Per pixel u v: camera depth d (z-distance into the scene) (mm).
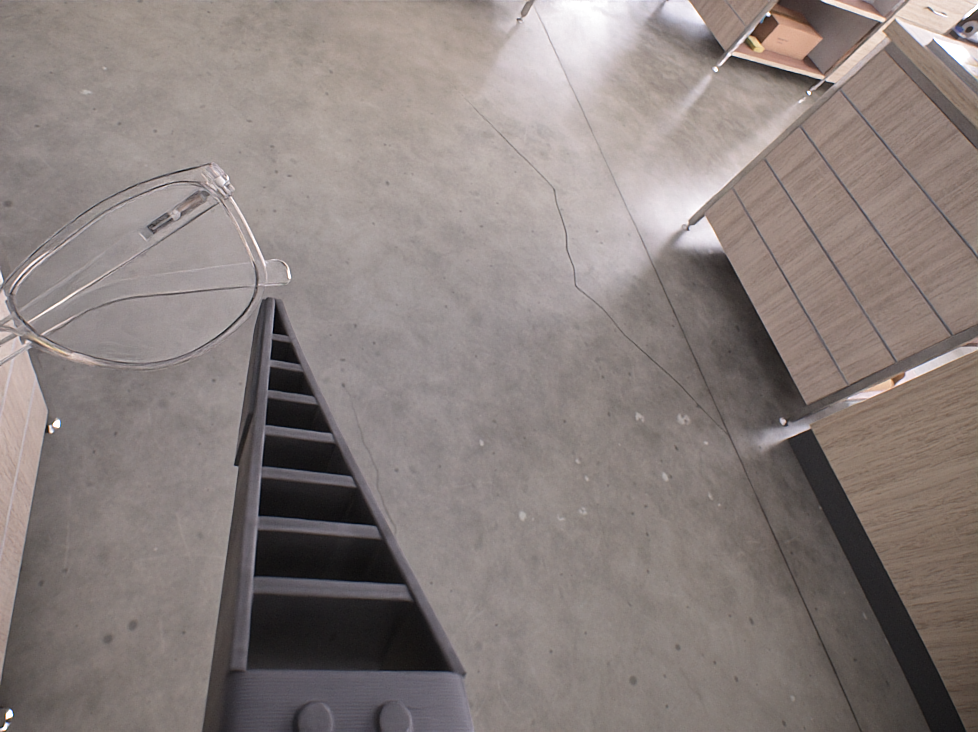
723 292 2078
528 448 1449
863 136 1637
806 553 1553
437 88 2185
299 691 71
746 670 1310
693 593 1375
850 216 1656
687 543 1447
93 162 1487
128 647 967
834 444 1641
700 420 1695
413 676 77
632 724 1165
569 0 3042
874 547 1527
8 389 772
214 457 1186
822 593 1498
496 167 2037
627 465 1519
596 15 3051
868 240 1607
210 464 1176
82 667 932
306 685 72
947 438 1399
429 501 1287
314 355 1394
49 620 952
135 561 1039
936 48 1494
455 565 1227
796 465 1724
